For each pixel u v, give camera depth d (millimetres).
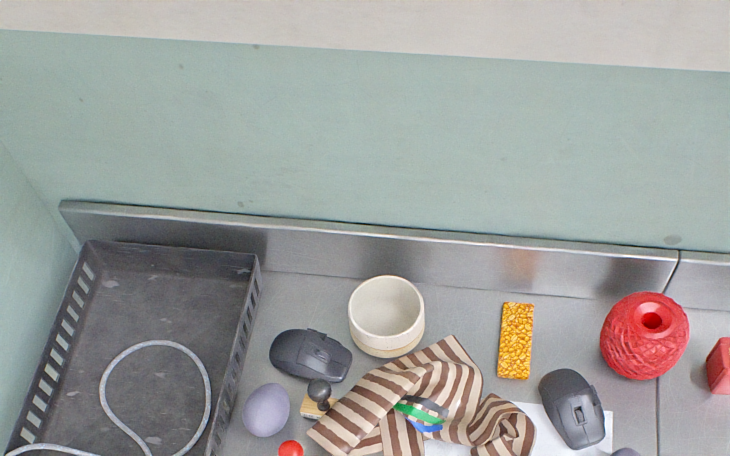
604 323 951
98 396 994
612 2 668
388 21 715
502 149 841
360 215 976
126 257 1049
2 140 938
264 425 918
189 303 1050
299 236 990
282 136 868
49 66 821
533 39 711
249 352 1018
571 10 680
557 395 932
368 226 972
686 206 882
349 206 962
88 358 1020
